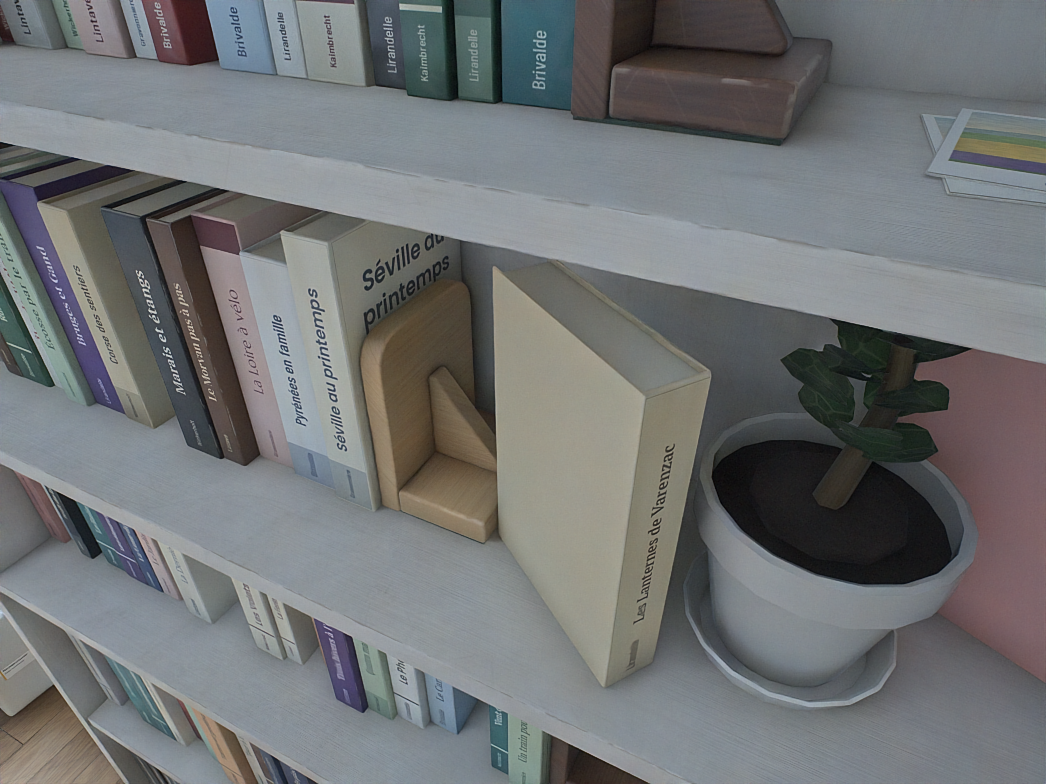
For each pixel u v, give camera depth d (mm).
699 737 350
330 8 306
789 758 342
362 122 268
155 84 323
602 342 291
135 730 934
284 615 640
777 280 182
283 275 397
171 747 916
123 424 559
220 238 412
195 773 888
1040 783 333
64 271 491
